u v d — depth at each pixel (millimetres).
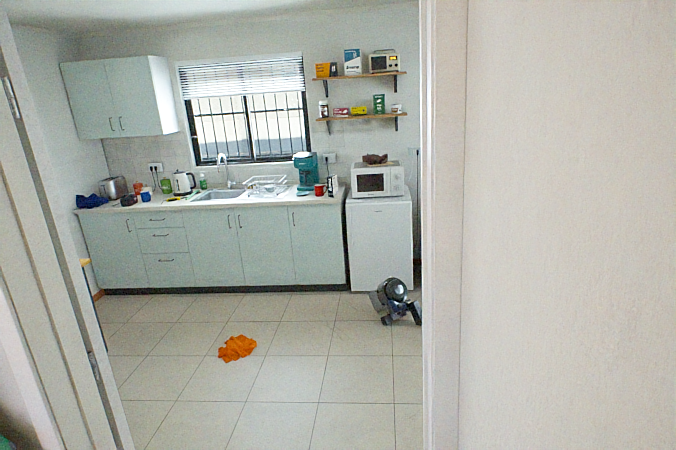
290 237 3614
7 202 973
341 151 3919
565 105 330
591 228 295
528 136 418
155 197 3941
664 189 216
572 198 324
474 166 681
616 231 263
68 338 1128
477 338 706
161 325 3451
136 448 2254
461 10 686
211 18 3517
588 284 303
